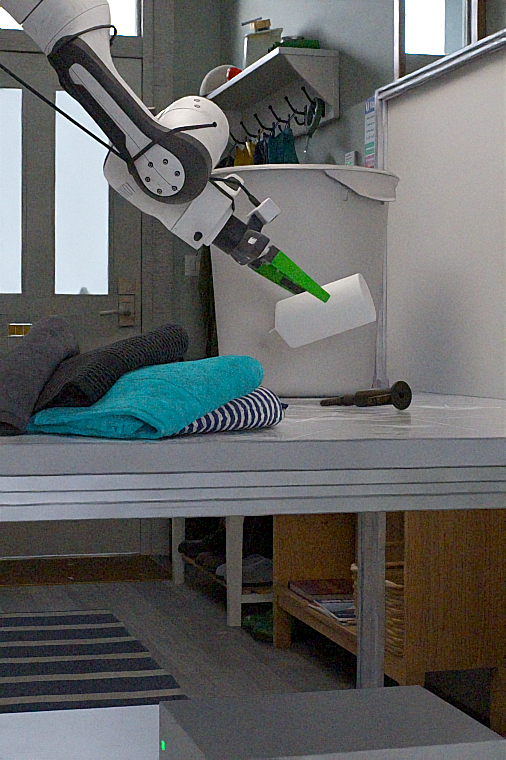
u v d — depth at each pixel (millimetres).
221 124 1905
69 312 5824
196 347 5964
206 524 5694
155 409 1285
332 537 4205
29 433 1352
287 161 4682
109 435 1285
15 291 5781
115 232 5864
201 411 1319
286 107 4958
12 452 1212
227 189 1983
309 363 2206
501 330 2192
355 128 4333
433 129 2451
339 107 4476
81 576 5366
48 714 2518
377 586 2656
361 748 1508
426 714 1647
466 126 2316
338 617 3607
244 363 1395
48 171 5784
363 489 1316
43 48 1843
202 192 1943
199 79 5934
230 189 1992
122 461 1237
